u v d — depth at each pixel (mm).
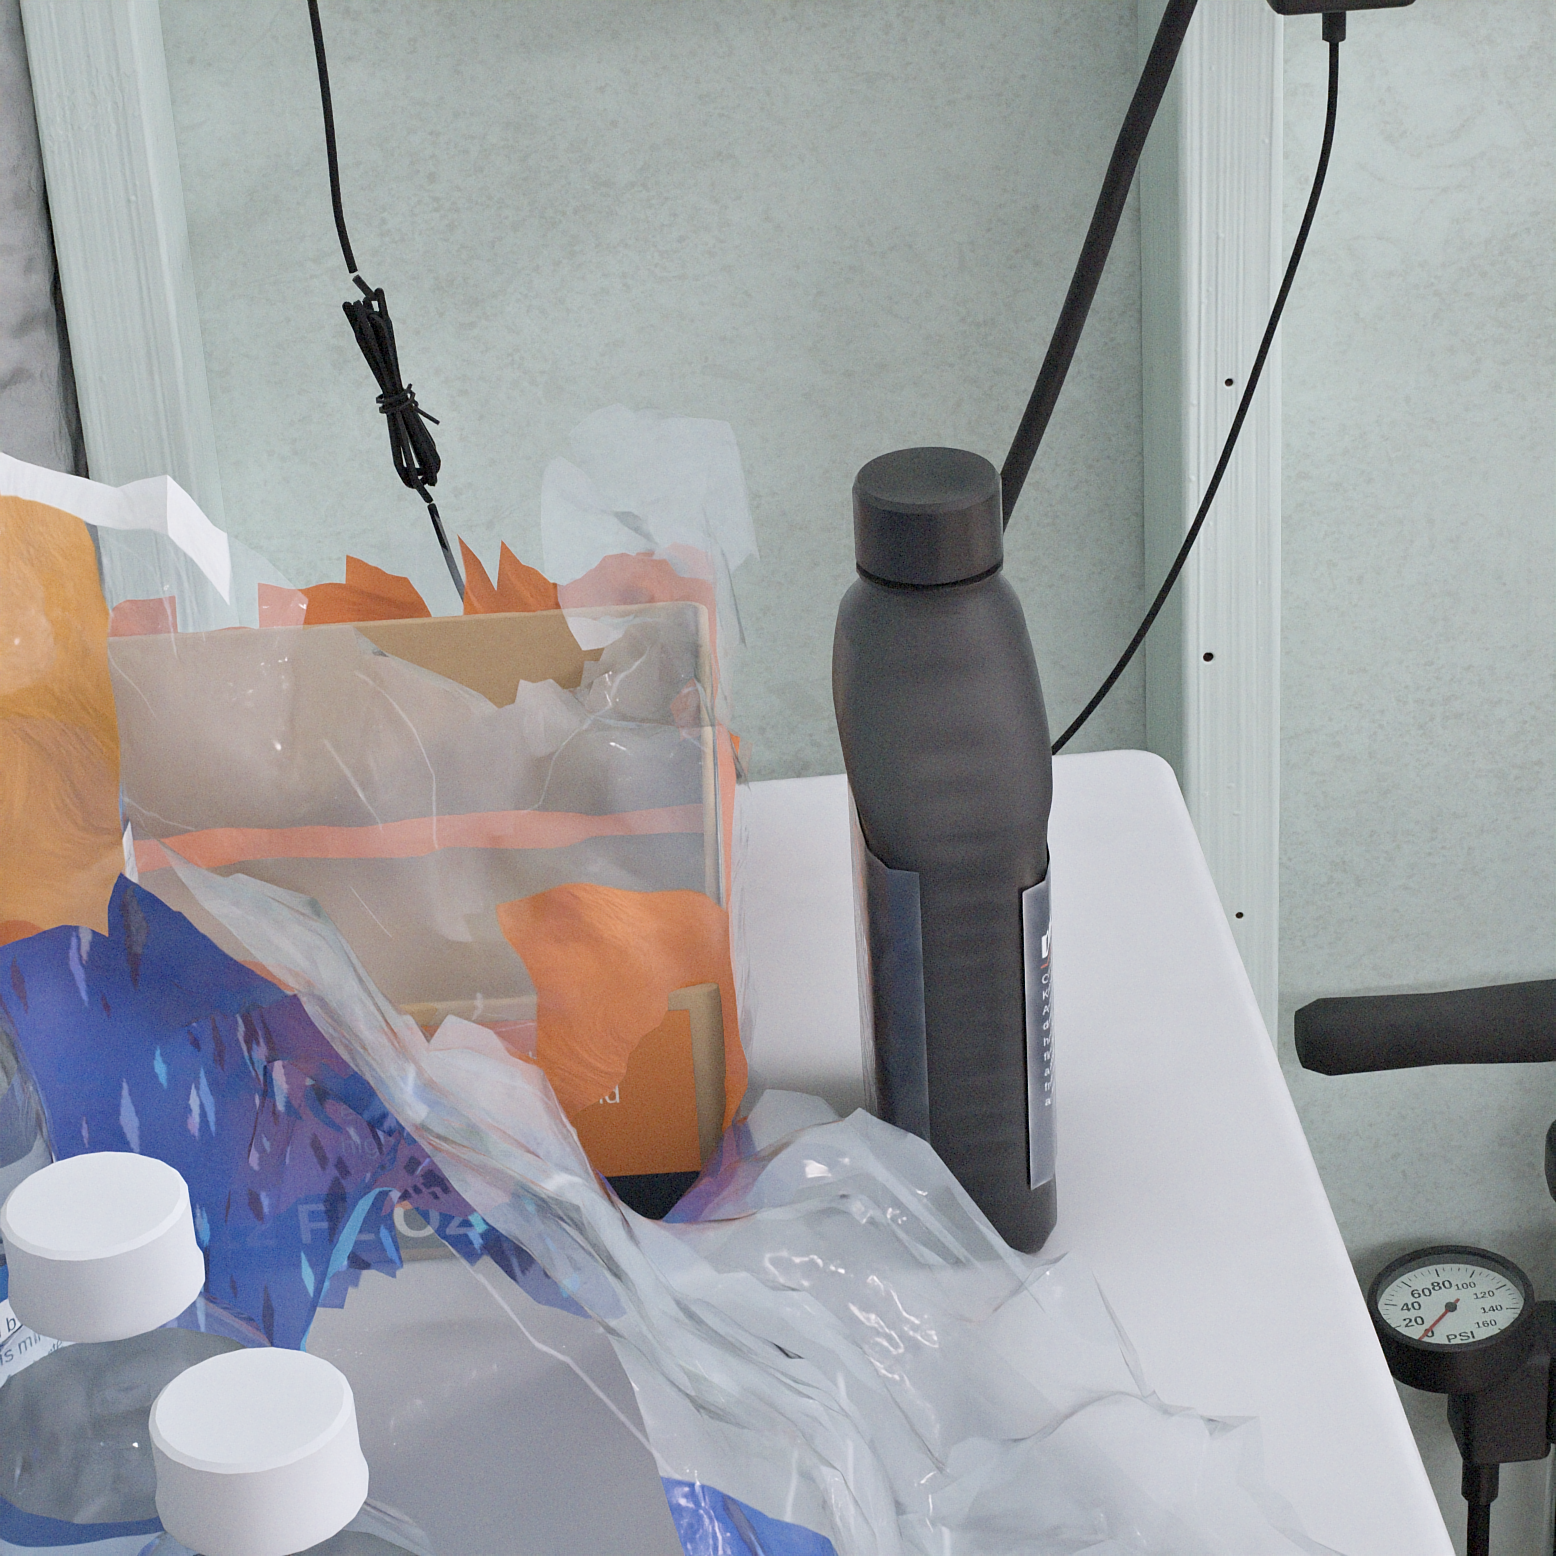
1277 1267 979
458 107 1435
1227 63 1358
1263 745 1485
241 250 1453
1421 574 1557
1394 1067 1563
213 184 1440
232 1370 619
